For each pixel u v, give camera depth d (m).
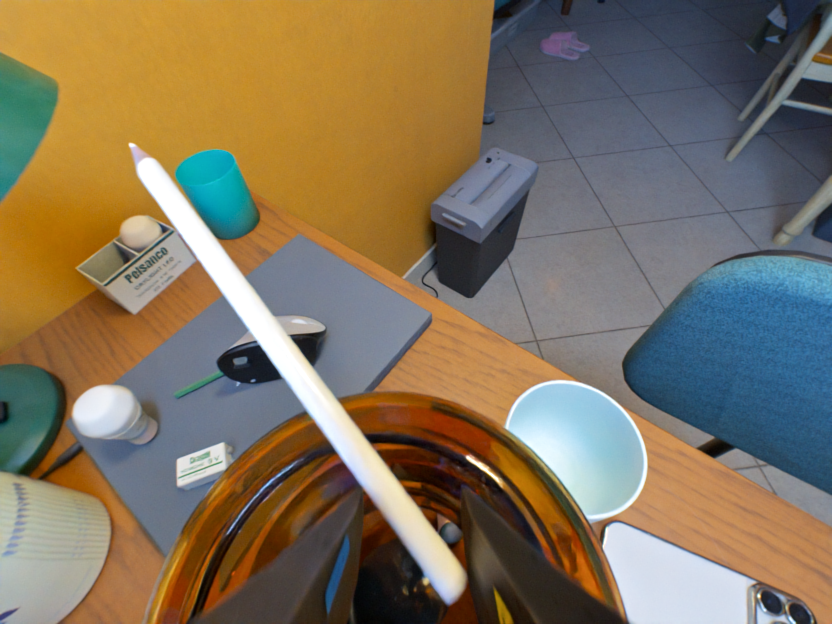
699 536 0.351
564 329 1.335
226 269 0.124
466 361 0.462
